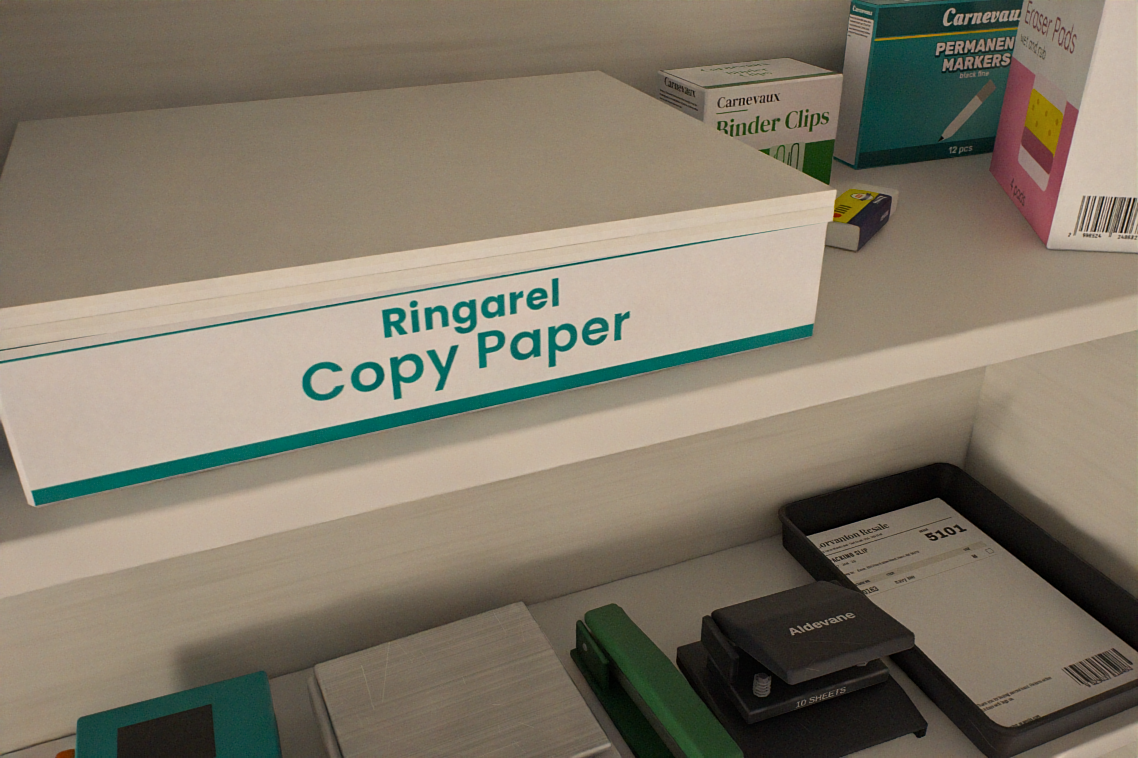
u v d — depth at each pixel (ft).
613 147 1.333
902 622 2.265
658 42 1.854
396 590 2.187
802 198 1.164
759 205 1.146
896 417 2.573
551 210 1.115
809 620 1.959
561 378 1.164
